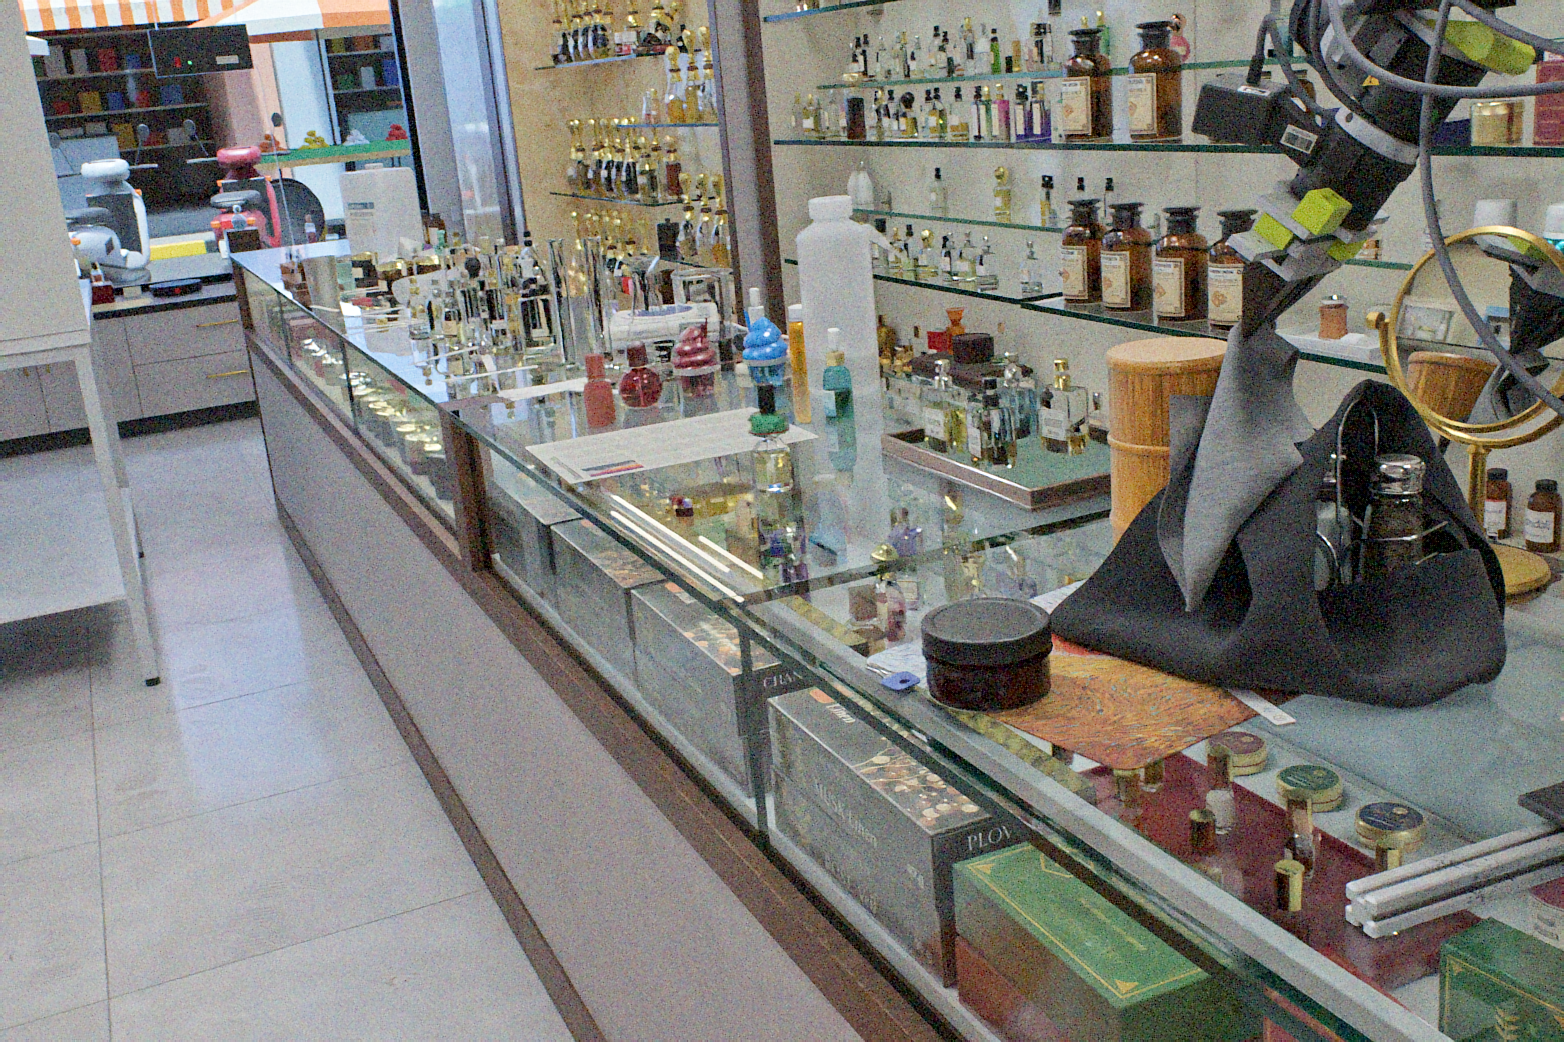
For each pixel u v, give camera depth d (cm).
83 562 390.8
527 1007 223.6
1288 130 98.8
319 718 336.7
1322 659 93.5
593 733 170.6
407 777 303.3
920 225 378.0
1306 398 267.2
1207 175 279.3
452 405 214.1
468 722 247.2
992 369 339.2
